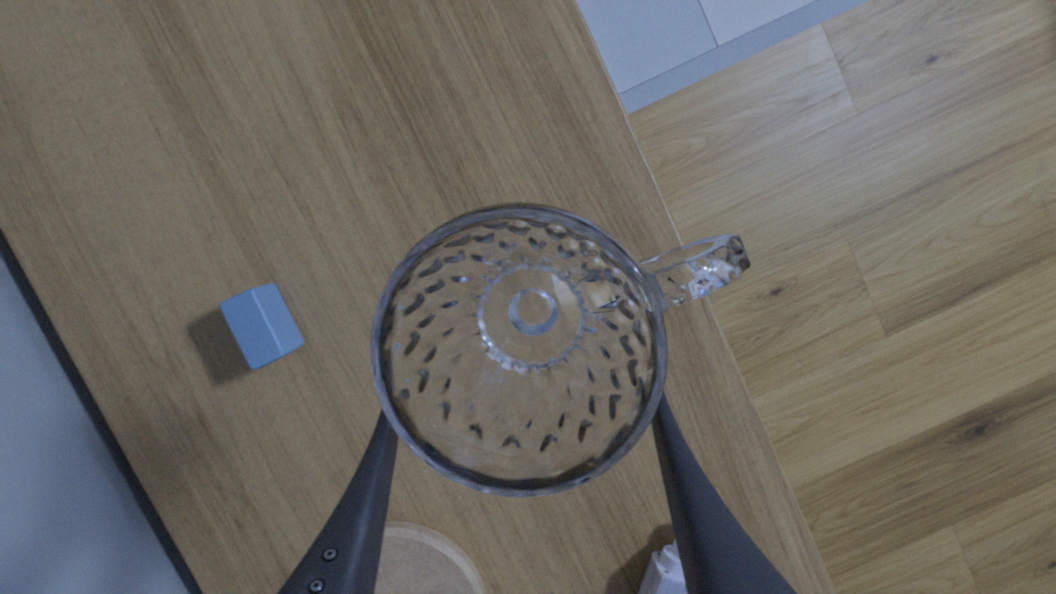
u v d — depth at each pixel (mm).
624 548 474
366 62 434
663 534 472
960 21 1153
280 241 449
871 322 1219
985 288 1210
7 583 370
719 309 1218
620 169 441
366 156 441
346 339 457
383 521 168
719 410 461
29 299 479
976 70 1163
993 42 1157
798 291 1213
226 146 441
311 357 458
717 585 138
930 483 1257
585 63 433
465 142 440
